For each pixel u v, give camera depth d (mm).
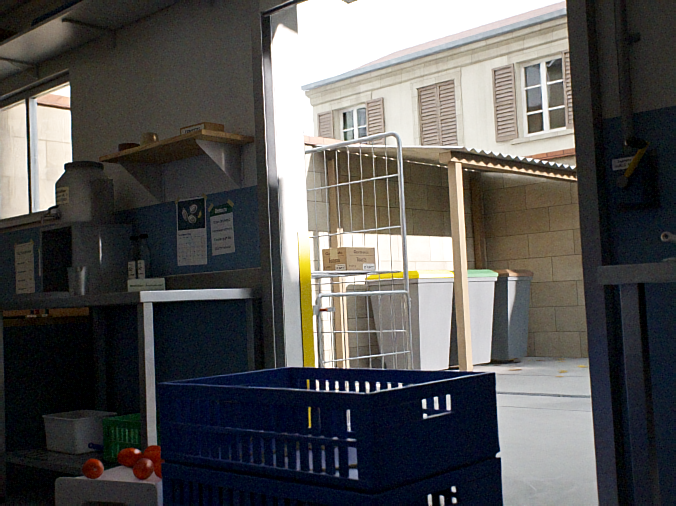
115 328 4142
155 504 1971
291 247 3396
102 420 3385
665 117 2333
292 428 1557
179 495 1783
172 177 3846
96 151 4276
